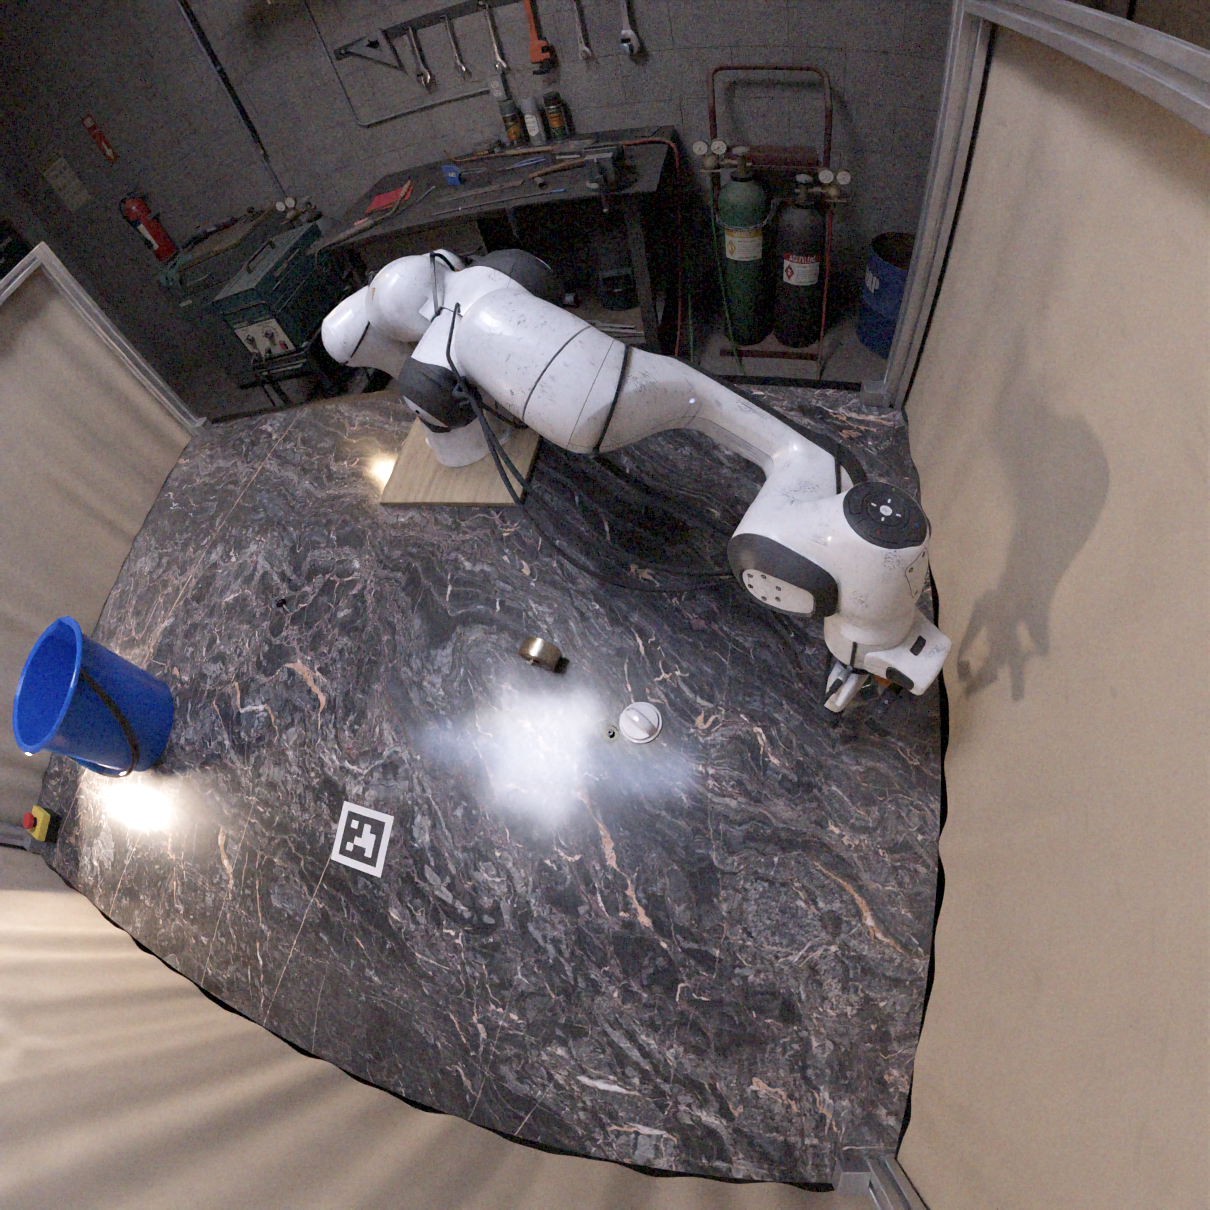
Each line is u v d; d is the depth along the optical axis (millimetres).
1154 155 202
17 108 1194
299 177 1885
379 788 768
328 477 1106
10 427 774
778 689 744
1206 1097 118
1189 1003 159
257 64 1347
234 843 753
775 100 1457
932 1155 349
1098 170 266
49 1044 306
